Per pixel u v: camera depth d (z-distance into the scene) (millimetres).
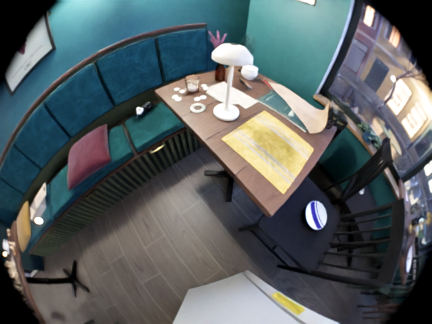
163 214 1004
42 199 445
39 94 271
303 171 363
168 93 528
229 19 737
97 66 474
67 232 679
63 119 508
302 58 747
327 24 354
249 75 573
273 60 975
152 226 954
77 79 426
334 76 690
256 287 491
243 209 1045
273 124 448
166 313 626
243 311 324
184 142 1014
